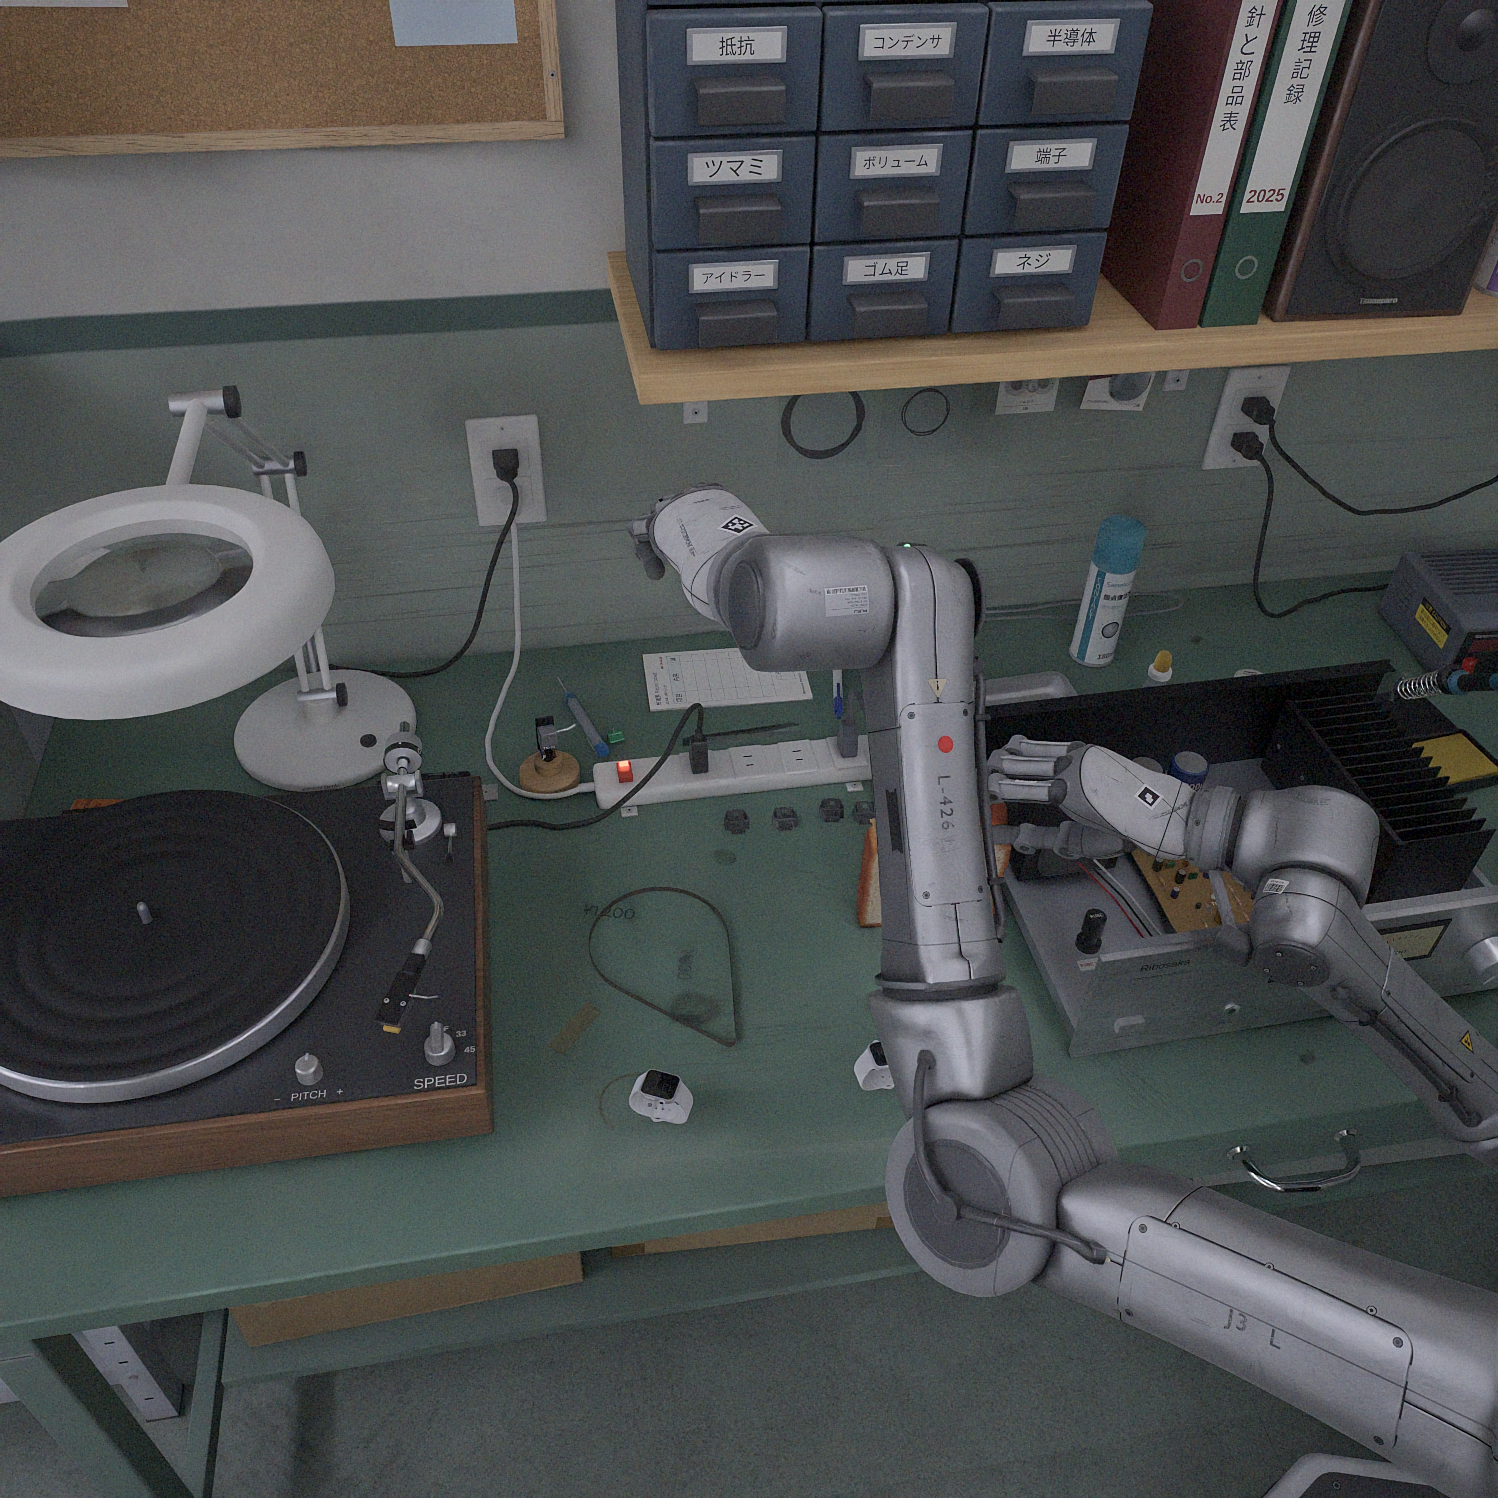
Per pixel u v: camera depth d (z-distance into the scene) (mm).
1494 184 1017
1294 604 1546
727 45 868
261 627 727
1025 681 1398
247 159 1077
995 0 1027
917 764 726
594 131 1111
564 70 1075
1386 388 1436
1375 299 1077
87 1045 929
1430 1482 555
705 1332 1650
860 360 1017
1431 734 1351
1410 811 1149
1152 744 1269
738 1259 1556
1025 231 995
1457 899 1029
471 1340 1480
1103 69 915
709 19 857
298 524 801
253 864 1060
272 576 756
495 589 1402
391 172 1104
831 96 903
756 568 706
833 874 1209
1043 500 1454
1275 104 960
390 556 1352
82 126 1021
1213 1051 1073
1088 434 1406
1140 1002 1017
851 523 1428
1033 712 1187
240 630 721
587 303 1210
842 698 1387
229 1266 920
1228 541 1543
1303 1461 1315
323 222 1121
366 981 1010
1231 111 958
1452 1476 543
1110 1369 1627
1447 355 1422
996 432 1384
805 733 1355
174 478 852
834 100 905
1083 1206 657
